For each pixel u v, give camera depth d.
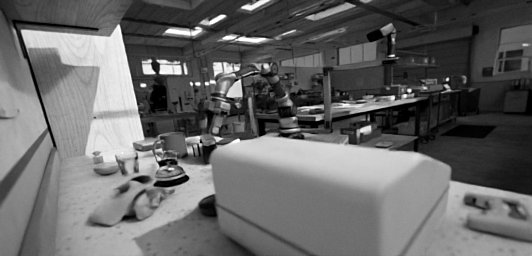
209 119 0.873
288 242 0.229
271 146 0.298
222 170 0.292
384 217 0.162
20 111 0.483
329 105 1.205
